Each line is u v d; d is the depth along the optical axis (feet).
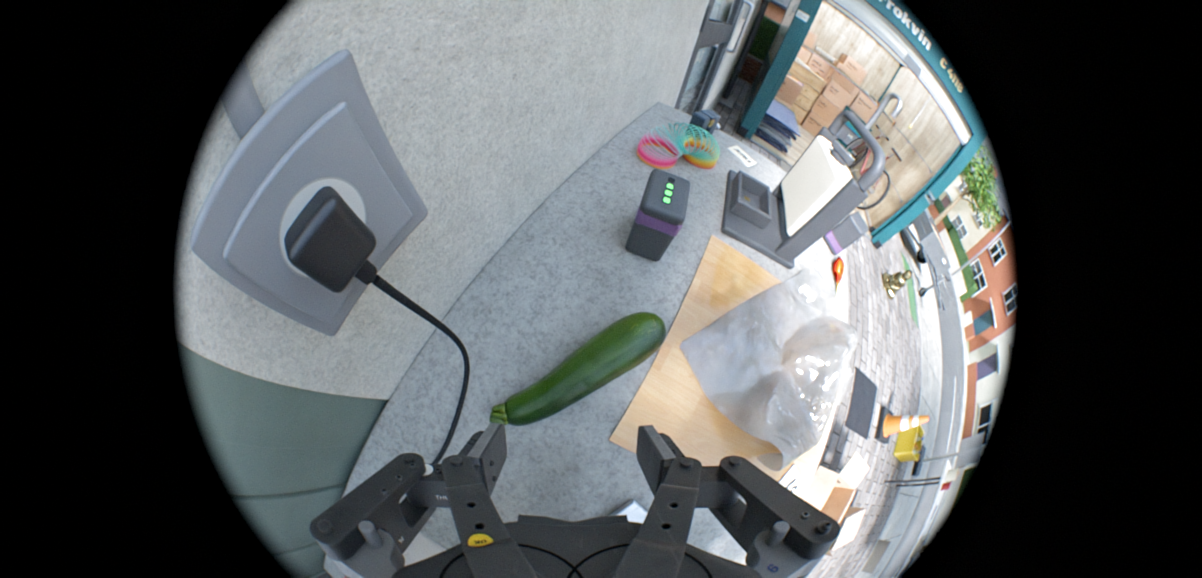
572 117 0.950
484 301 0.956
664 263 1.099
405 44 0.238
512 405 0.716
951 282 9.401
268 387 0.223
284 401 0.277
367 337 0.563
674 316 1.005
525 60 0.534
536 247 1.072
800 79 7.041
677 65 1.590
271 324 0.229
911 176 3.521
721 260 1.131
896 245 6.235
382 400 0.744
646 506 0.697
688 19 1.117
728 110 7.280
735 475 0.212
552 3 0.417
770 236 1.184
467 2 0.256
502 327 0.923
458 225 0.750
